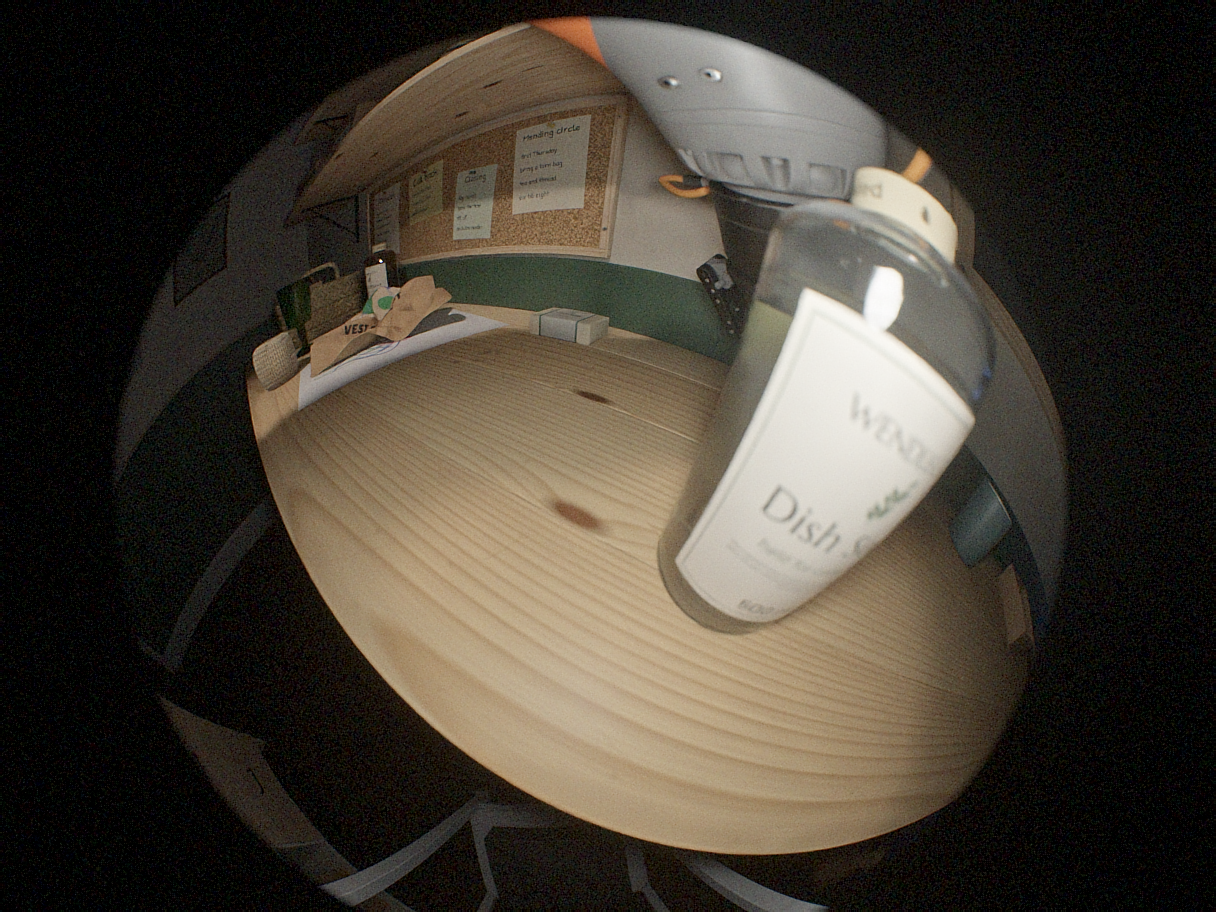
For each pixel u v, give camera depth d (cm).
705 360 33.3
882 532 5.1
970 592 11.3
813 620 11.6
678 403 24.2
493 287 41.7
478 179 27.1
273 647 62.6
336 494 14.1
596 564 13.3
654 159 19.2
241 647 53.3
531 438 18.9
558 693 9.3
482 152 22.7
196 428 41.1
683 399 24.8
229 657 45.5
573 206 27.5
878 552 14.9
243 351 54.9
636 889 22.2
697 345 33.9
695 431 21.5
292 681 57.6
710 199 20.8
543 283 37.7
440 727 7.6
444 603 11.1
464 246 38.1
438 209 33.3
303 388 23.6
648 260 30.4
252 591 73.8
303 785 28.0
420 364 26.5
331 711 57.2
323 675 65.3
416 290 34.2
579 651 10.5
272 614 71.9
